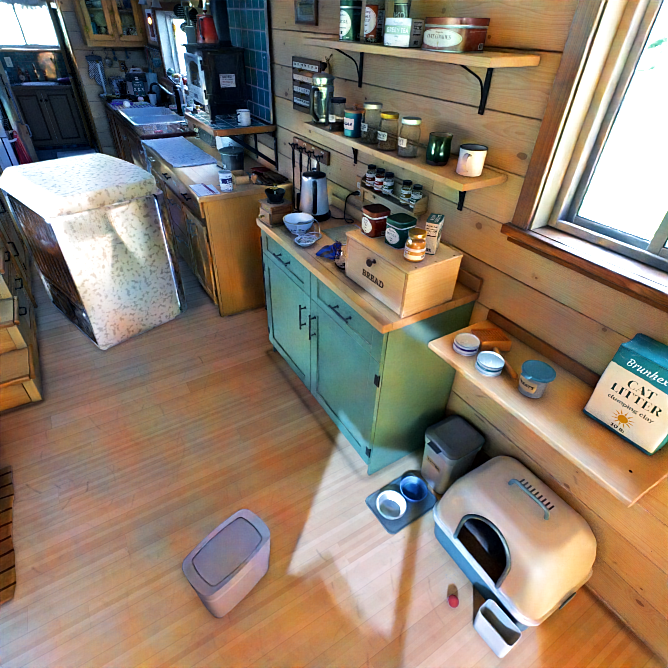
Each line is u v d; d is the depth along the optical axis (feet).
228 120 9.212
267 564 5.261
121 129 14.963
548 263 4.520
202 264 9.714
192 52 8.656
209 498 6.199
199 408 7.604
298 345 7.466
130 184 7.780
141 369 8.396
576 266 4.143
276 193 6.977
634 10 3.543
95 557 5.506
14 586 5.195
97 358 8.627
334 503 6.187
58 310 9.960
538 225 4.616
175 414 7.476
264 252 7.501
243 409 7.613
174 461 6.694
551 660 4.768
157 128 12.259
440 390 6.342
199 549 4.824
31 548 5.584
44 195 7.228
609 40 3.686
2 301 7.995
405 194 5.872
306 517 6.003
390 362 5.263
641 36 3.658
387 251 4.889
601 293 4.137
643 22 3.622
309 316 6.335
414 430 6.582
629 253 4.081
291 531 5.835
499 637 4.583
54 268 8.426
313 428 7.303
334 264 5.924
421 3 4.967
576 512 4.873
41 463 6.613
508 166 4.595
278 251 6.994
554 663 4.748
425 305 5.009
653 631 4.767
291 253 6.356
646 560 4.576
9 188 7.926
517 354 4.856
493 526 4.749
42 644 4.763
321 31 6.728
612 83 3.859
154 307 9.182
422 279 4.718
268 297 8.025
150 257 8.622
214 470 6.579
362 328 5.336
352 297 5.230
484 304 5.446
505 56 3.806
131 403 7.660
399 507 6.145
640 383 3.604
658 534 4.373
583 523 4.742
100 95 16.348
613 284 3.969
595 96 3.951
